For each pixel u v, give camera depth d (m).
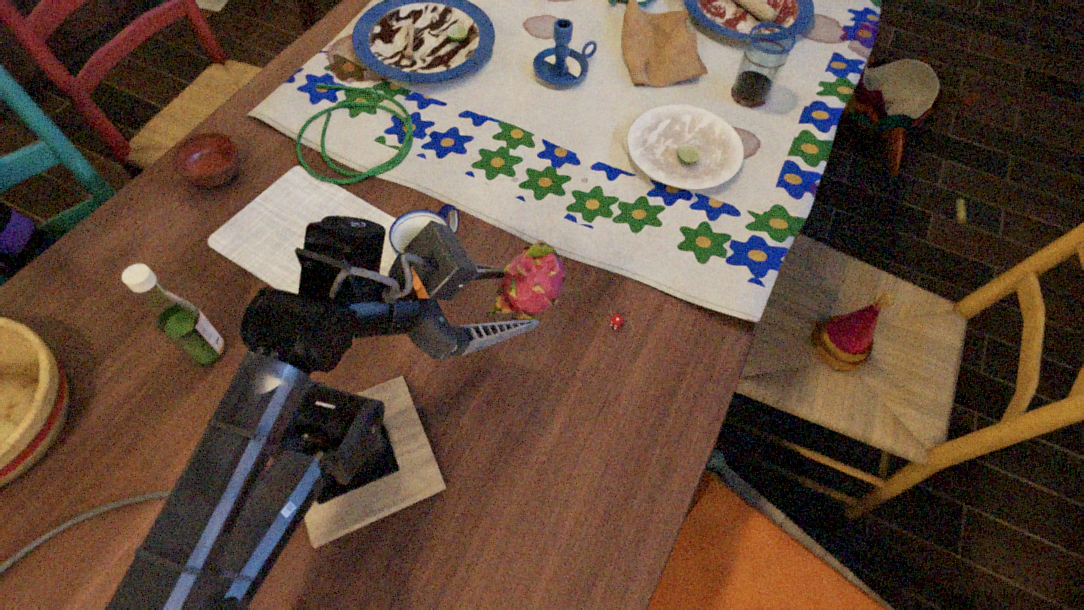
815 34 1.273
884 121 2.099
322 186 1.015
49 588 0.698
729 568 0.991
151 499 0.751
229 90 1.579
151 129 1.491
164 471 0.768
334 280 0.563
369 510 0.740
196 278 0.915
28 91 2.156
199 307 0.890
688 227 0.998
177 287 0.906
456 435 0.806
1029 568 1.479
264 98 1.118
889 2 2.657
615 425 0.822
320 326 0.507
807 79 1.191
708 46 1.246
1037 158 2.198
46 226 1.121
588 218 1.002
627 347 0.883
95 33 2.218
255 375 0.490
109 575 0.707
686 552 0.998
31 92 2.166
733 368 0.873
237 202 0.992
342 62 1.168
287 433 0.636
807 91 1.168
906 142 2.217
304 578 0.712
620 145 1.092
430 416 0.818
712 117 1.110
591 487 0.778
